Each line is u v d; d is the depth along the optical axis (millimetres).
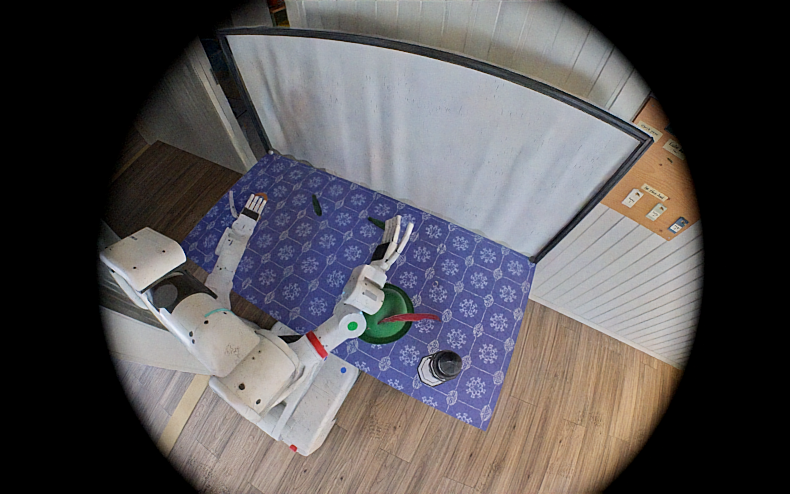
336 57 706
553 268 1404
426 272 1002
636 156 505
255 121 1112
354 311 674
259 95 986
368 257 1023
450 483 1238
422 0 637
